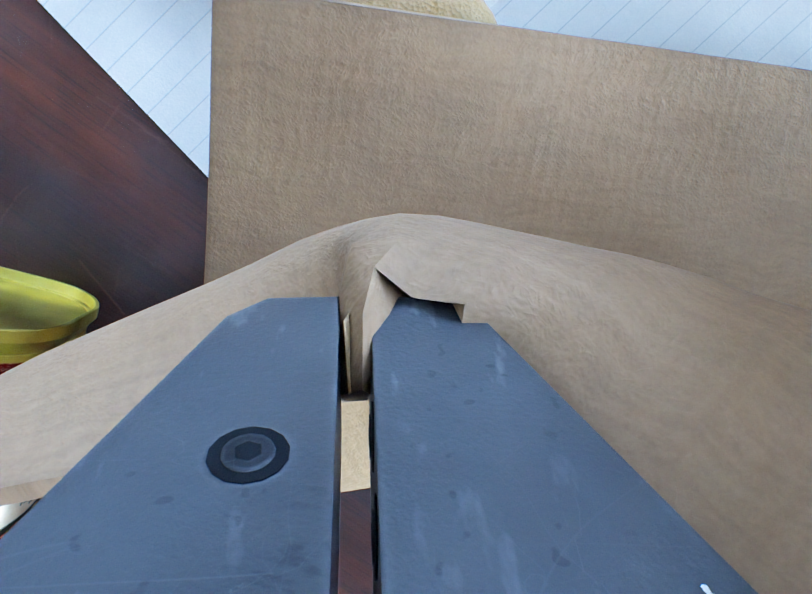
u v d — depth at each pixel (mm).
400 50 183
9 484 106
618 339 96
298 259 118
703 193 212
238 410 77
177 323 122
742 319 100
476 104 193
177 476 68
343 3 175
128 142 203
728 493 87
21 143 201
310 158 194
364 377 88
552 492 68
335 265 111
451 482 69
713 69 203
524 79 193
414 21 180
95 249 209
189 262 211
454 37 183
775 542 83
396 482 68
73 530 62
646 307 98
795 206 215
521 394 82
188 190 207
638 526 65
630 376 94
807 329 101
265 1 172
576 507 67
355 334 91
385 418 77
